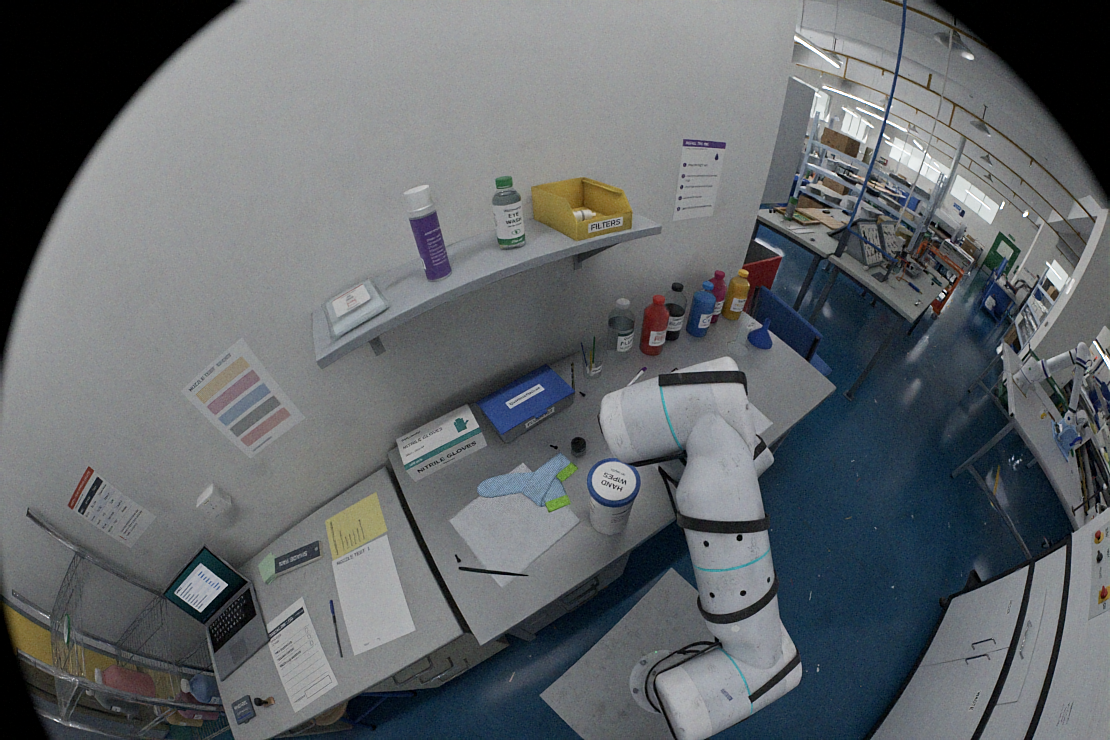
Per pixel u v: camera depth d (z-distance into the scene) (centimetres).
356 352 73.7
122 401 30.9
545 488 94.8
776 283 295.0
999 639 74.6
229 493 70.5
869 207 310.1
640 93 53.6
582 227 63.0
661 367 118.1
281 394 66.2
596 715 73.2
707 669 42.6
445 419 99.4
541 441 103.5
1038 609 58.6
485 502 94.2
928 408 222.6
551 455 101.2
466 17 23.0
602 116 56.7
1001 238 476.8
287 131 25.8
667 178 81.3
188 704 48.7
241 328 48.2
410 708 132.2
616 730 71.4
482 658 135.5
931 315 306.4
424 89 34.5
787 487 185.9
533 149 57.9
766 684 39.4
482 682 140.4
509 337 101.3
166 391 40.7
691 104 60.3
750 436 39.1
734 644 41.3
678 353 121.8
